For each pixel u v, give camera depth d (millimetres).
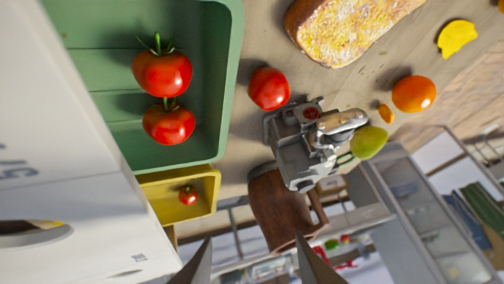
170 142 260
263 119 364
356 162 706
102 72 226
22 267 191
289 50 272
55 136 85
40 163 94
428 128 3063
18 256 169
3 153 84
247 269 2081
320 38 239
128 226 183
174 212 502
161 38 215
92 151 97
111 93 247
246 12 219
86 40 197
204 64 245
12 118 74
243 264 1797
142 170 286
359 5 219
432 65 385
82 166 104
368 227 2278
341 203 3002
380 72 359
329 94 369
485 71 2194
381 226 2317
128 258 270
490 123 3719
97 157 102
